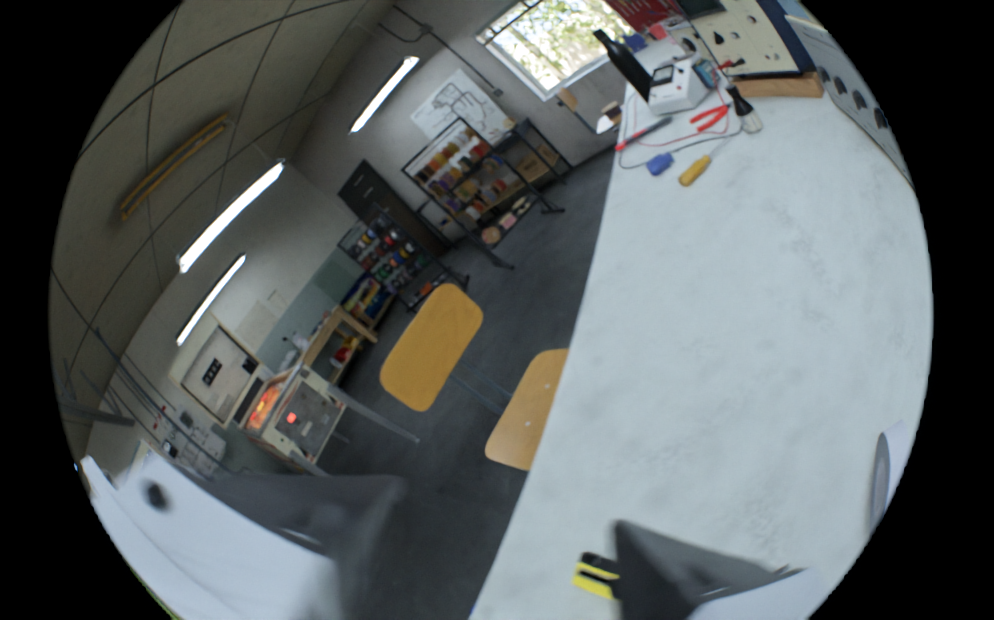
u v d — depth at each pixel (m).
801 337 0.238
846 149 0.259
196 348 2.495
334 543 0.055
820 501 0.141
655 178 0.612
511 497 1.615
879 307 0.168
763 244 0.333
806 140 0.339
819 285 0.244
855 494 0.114
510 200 4.906
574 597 0.237
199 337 2.535
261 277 4.875
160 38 0.688
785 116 0.404
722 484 0.223
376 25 3.371
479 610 0.282
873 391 0.145
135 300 2.814
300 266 5.351
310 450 2.079
